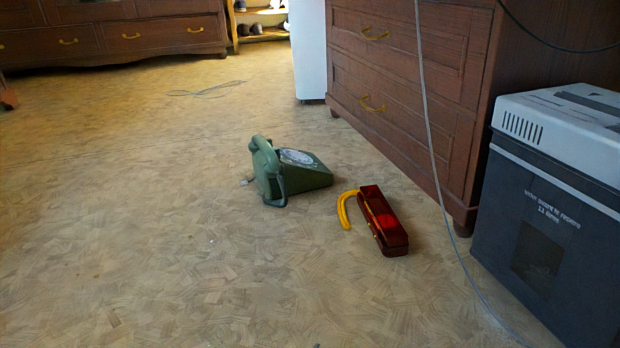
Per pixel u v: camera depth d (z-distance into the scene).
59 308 0.785
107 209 1.104
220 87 2.149
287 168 1.077
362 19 1.201
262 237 0.959
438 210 1.025
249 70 2.474
